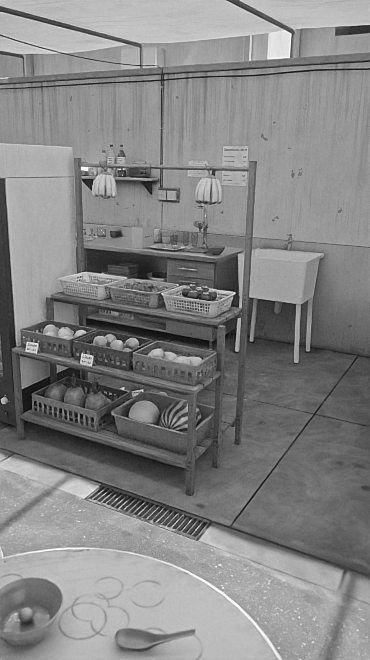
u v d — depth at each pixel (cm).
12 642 93.2
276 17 394.6
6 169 285.9
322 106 440.0
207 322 275.3
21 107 583.1
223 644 97.1
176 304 286.0
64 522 247.4
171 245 485.2
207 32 441.0
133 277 527.4
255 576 217.5
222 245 506.0
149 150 523.1
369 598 207.7
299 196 465.9
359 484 281.9
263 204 482.6
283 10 370.3
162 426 281.4
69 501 262.8
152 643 94.7
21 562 115.9
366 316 463.4
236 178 488.2
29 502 261.3
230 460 302.2
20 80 572.8
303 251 475.7
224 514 255.6
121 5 350.8
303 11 370.6
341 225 455.2
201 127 492.8
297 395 389.3
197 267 459.1
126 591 108.6
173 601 106.4
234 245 500.3
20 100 581.5
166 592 108.6
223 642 97.5
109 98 530.1
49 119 569.6
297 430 337.9
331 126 440.4
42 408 311.3
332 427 342.8
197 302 279.1
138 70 506.5
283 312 497.9
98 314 538.6
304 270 426.1
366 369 442.0
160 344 290.4
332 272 468.1
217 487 276.7
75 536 238.3
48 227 319.9
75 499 264.5
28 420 316.3
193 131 497.3
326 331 483.1
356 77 423.2
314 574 219.0
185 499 266.3
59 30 438.2
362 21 400.1
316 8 360.9
